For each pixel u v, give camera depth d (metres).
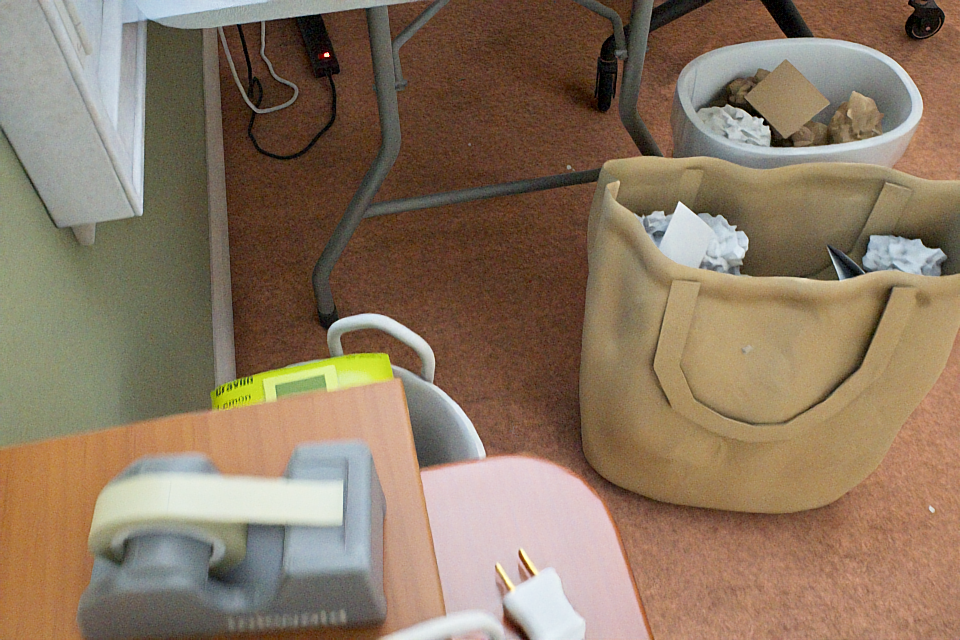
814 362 0.981
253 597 0.269
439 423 0.884
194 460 0.272
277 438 0.324
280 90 1.798
